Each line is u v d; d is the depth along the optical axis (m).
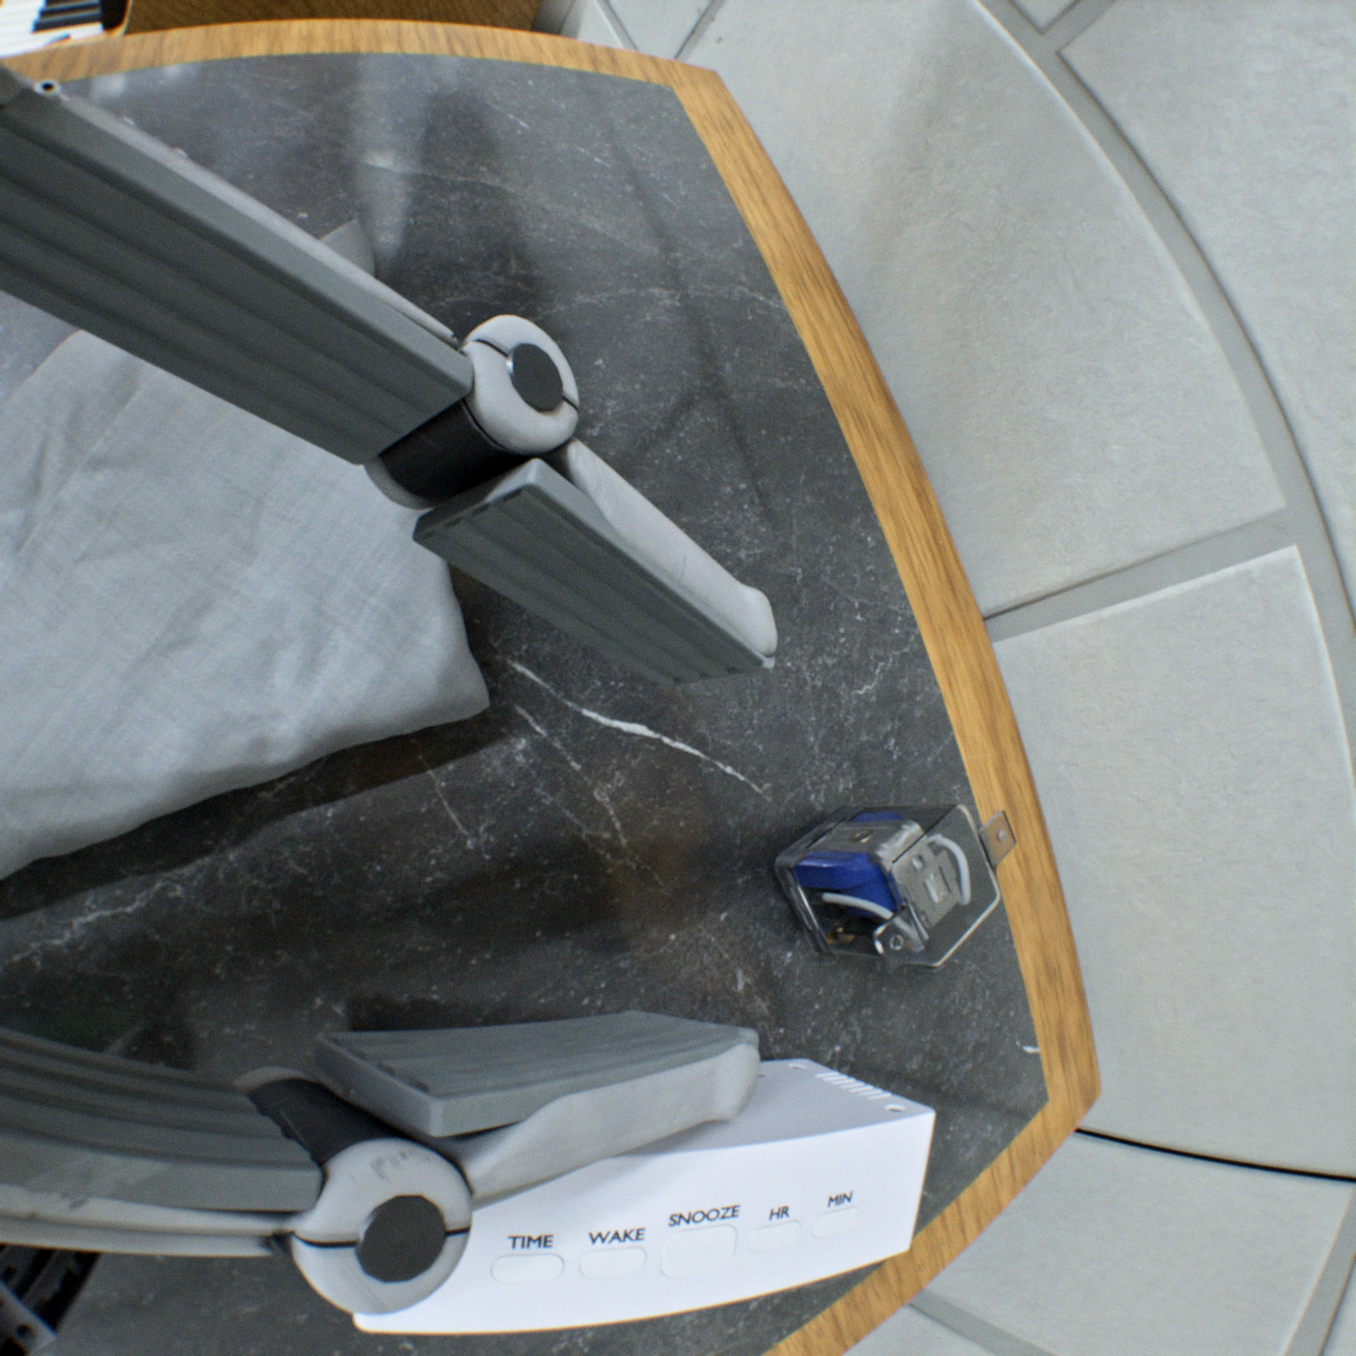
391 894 0.155
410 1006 0.149
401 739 0.165
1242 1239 0.170
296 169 0.183
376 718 0.146
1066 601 0.277
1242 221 0.161
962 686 0.271
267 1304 0.103
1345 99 0.108
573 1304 0.093
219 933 0.132
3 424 0.113
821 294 0.294
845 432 0.274
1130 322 0.214
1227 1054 0.227
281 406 0.064
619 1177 0.106
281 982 0.136
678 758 0.201
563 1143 0.056
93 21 0.293
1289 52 0.115
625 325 0.232
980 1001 0.237
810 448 0.260
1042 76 0.200
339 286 0.052
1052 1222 0.249
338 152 0.192
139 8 0.260
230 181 0.170
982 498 0.300
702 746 0.206
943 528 0.290
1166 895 0.255
